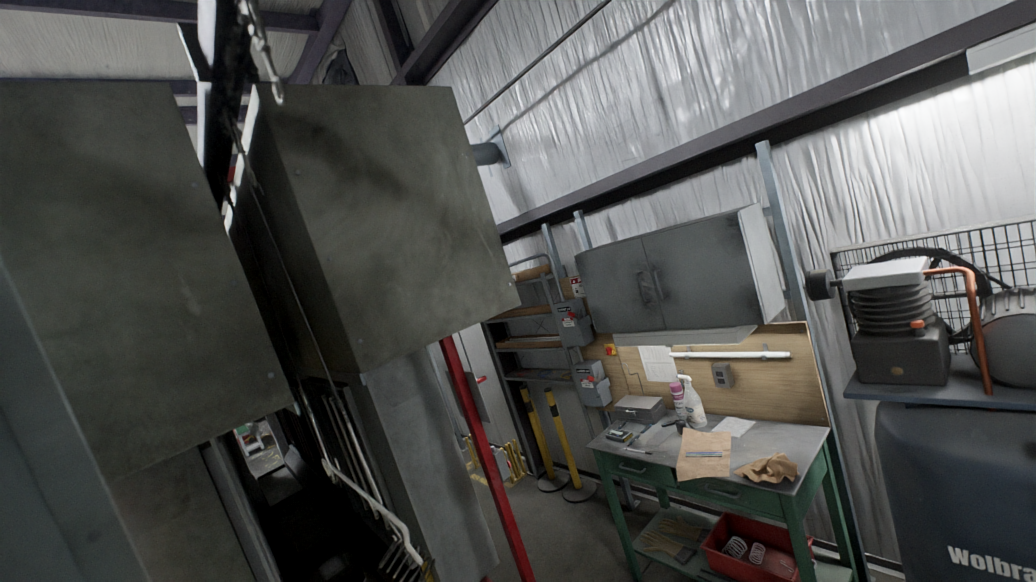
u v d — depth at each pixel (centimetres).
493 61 291.0
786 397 191.3
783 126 178.8
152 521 143.5
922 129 149.2
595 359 278.1
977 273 121.9
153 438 79.0
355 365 105.6
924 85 144.8
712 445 195.5
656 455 202.3
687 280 186.5
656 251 193.5
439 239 122.0
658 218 236.7
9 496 34.7
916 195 155.6
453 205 126.2
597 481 348.3
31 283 71.4
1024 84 129.7
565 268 302.2
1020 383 105.0
